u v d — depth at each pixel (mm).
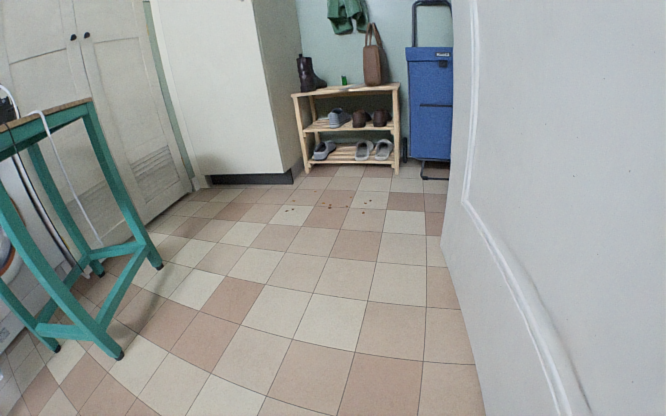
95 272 880
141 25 964
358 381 499
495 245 432
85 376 490
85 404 413
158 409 444
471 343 503
